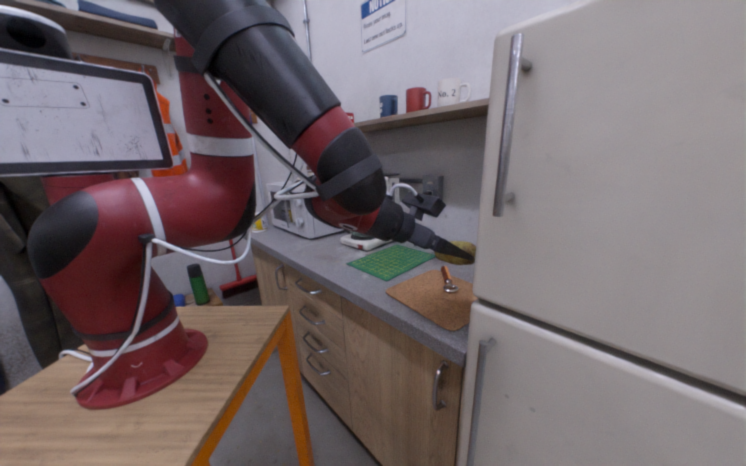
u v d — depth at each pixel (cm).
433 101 109.7
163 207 40.7
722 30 19.5
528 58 28.4
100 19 116.3
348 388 105.9
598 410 31.6
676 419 26.6
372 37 124.3
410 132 121.8
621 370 29.0
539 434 38.0
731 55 19.5
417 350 69.4
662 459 28.2
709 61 20.2
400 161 130.2
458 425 65.8
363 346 89.3
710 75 20.3
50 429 41.5
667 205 23.6
